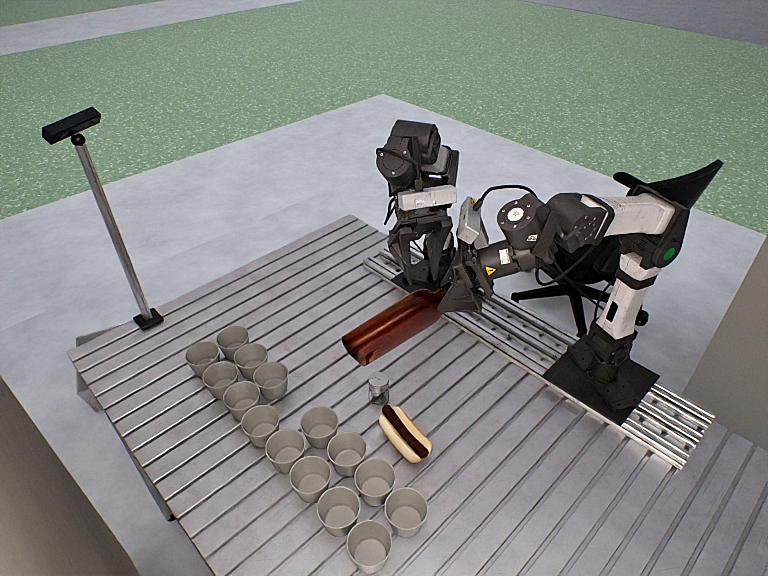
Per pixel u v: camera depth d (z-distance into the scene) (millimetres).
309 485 1022
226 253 3096
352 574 904
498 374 1270
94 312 2688
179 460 1073
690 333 2555
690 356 2435
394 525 909
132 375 1255
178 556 1731
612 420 1106
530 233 747
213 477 1043
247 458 1077
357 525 911
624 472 1049
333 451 1059
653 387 1181
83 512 1198
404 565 922
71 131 1050
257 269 1590
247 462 1070
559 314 2668
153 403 1188
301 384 1238
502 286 2846
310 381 1239
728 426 1956
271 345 1332
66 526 857
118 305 2731
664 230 902
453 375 1252
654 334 2551
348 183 3772
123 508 1861
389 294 1489
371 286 1523
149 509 1859
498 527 963
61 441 2080
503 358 1295
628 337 1074
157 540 1772
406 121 910
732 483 1040
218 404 1186
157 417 1168
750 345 1787
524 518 981
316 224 3343
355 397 1201
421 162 929
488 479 1052
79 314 2676
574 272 2297
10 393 1149
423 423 1145
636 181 2460
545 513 983
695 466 1058
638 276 973
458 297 857
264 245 3160
